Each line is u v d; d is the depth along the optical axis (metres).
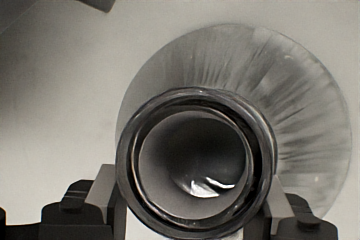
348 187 0.317
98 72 0.330
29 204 0.337
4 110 0.337
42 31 0.332
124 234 0.179
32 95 0.334
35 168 0.336
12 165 0.337
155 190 0.161
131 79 0.328
